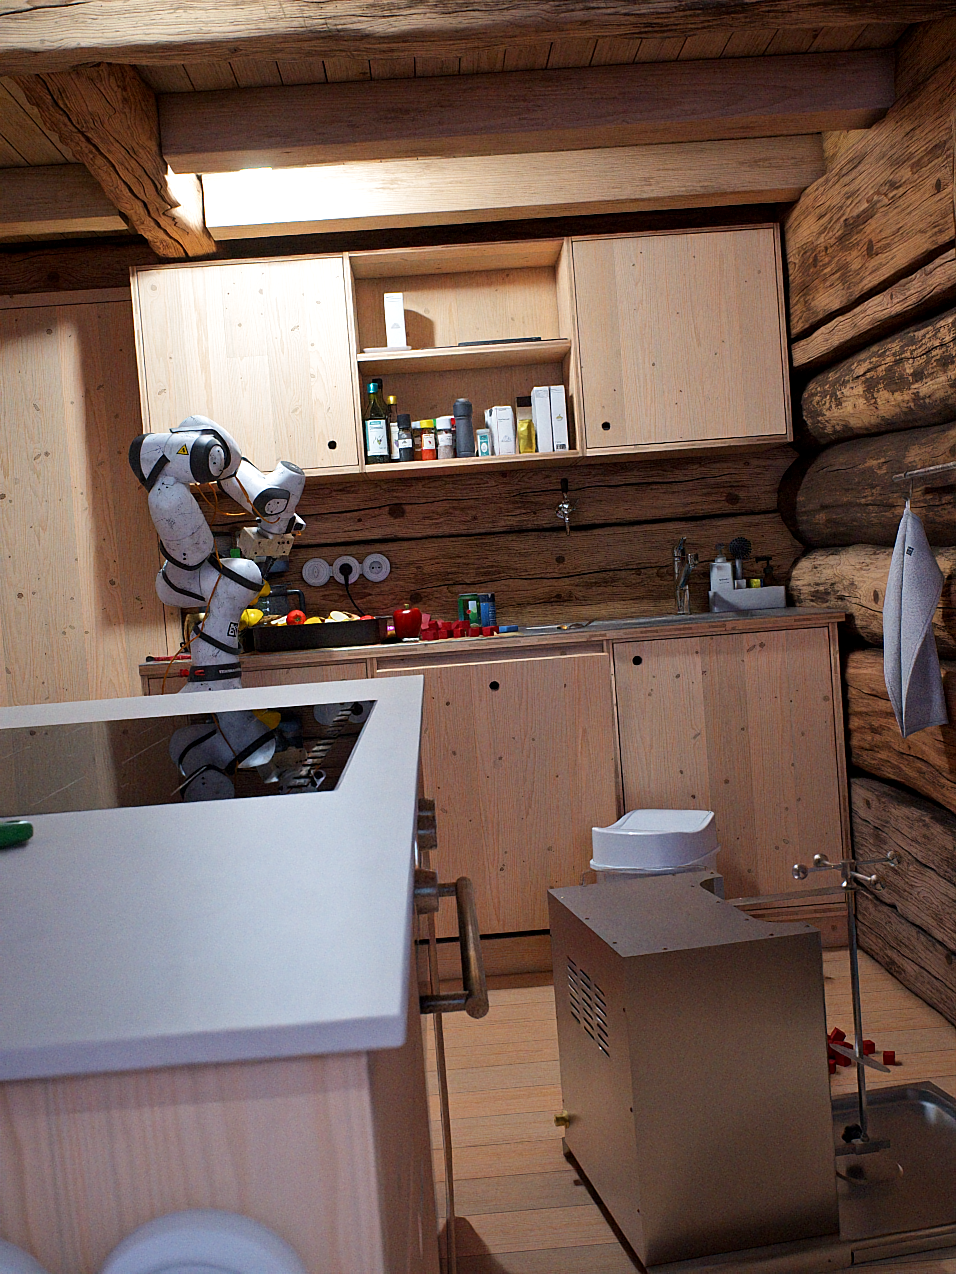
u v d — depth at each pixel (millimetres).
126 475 4003
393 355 3741
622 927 2082
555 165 3504
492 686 3403
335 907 646
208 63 2764
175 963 567
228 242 3950
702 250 3754
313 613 4067
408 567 4067
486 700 3374
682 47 2876
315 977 531
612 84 2937
